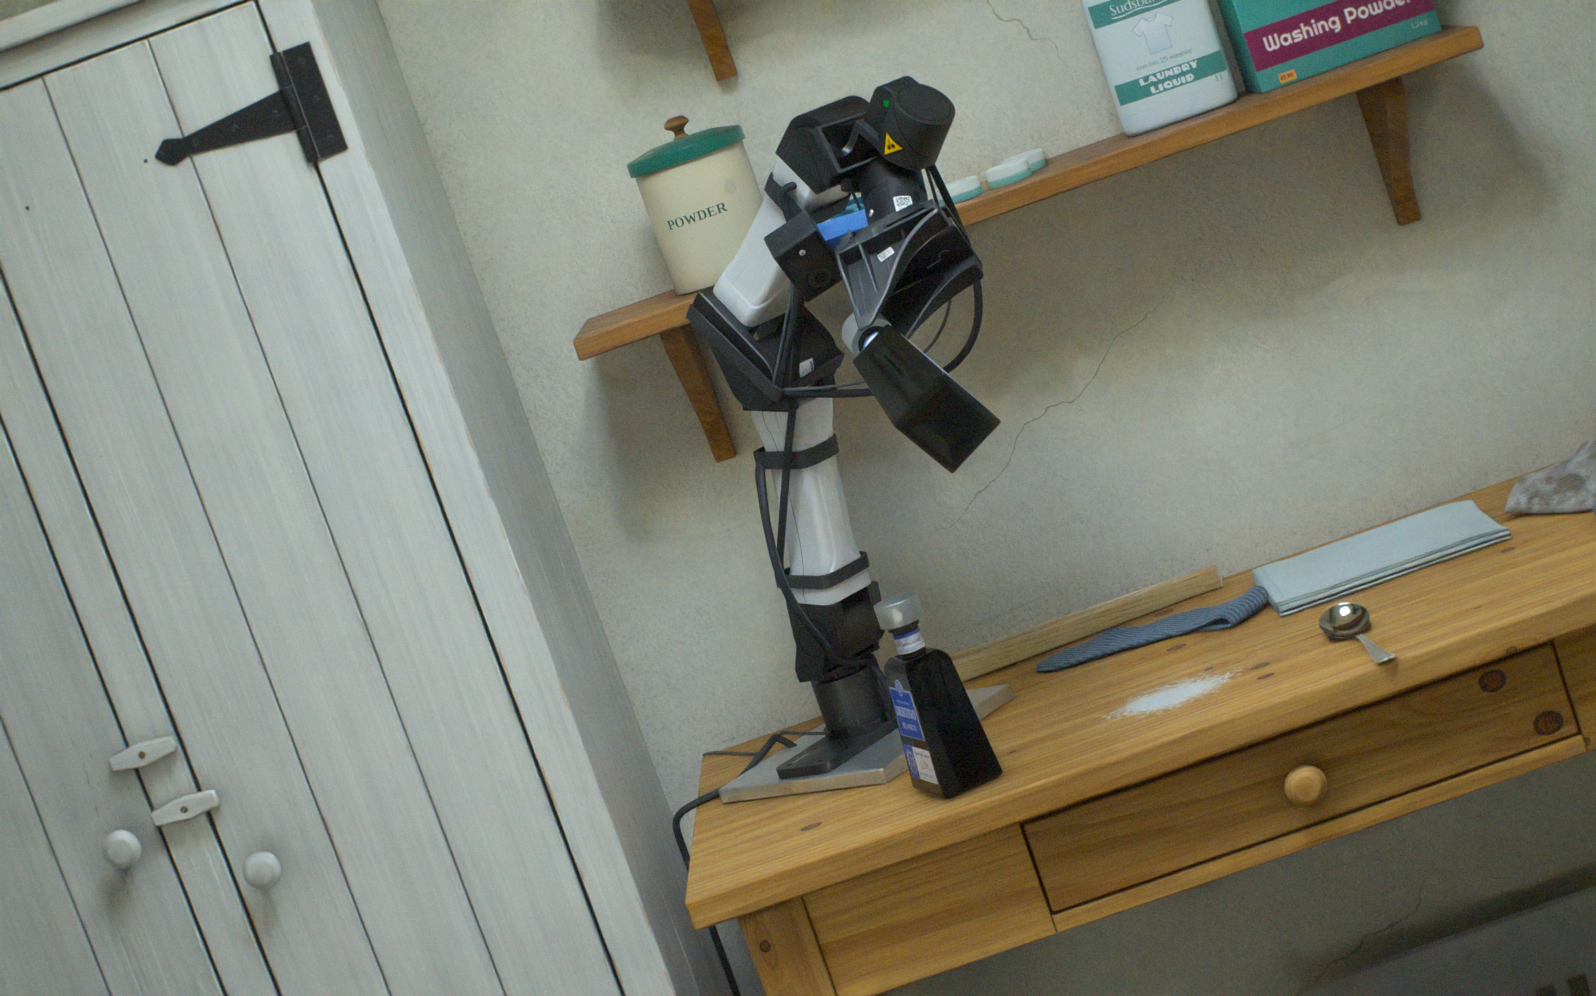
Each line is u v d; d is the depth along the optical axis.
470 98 3.242
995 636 3.331
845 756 3.033
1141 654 3.115
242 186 2.814
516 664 2.881
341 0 2.977
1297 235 3.270
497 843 2.906
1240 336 3.285
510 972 2.925
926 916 2.850
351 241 2.822
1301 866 3.371
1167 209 3.265
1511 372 3.293
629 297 3.274
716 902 2.803
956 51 3.239
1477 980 3.281
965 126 3.251
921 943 2.854
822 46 3.237
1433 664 2.776
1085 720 2.941
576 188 3.257
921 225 2.710
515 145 3.250
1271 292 3.279
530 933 2.919
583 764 2.895
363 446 2.850
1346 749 2.828
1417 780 2.833
